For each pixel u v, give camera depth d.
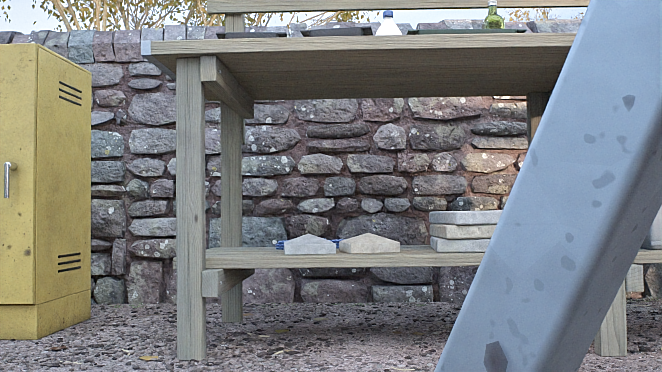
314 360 1.578
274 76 1.862
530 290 0.129
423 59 1.678
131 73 2.722
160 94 2.707
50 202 1.955
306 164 2.659
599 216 0.118
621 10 0.116
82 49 2.720
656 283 2.580
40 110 1.897
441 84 2.014
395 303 2.556
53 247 1.970
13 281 1.839
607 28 0.118
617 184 0.116
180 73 1.615
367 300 2.663
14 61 1.869
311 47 1.572
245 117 2.202
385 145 2.660
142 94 2.726
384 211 2.678
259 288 2.613
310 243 1.718
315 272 2.629
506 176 2.633
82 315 2.177
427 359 1.570
